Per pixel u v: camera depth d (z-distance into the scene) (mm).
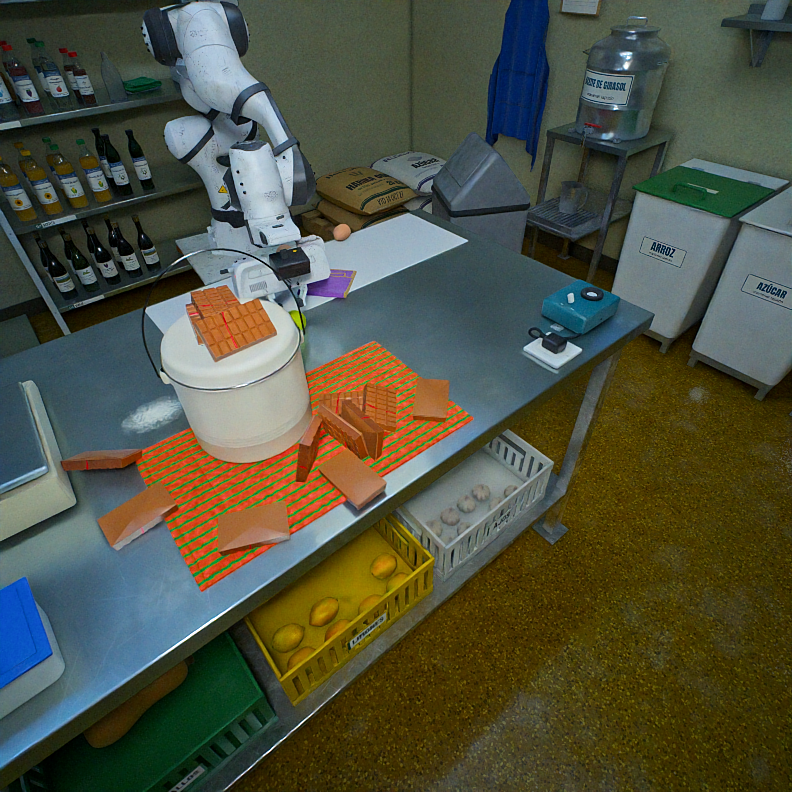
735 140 2213
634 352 2410
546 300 1074
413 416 860
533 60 2704
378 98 3438
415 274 1255
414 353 1015
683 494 1795
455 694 1335
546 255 3159
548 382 941
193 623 620
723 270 2010
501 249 1345
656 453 1939
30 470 680
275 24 2793
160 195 2486
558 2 2533
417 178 3200
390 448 821
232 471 792
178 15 980
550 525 1657
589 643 1425
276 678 1155
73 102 2214
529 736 1262
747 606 1493
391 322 1099
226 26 1062
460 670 1379
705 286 2177
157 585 658
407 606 1239
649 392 2198
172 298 1188
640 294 2323
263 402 727
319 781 1203
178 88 2387
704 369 2305
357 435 766
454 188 2181
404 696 1334
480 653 1411
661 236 2119
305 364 996
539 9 2557
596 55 2157
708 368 2310
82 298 2523
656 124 2432
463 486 1536
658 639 1429
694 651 1403
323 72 3103
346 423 784
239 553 685
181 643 604
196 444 837
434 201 2411
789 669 1364
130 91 2314
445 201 2223
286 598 1285
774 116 2073
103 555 692
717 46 2116
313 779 1206
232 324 688
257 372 691
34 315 2763
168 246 2940
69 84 2362
